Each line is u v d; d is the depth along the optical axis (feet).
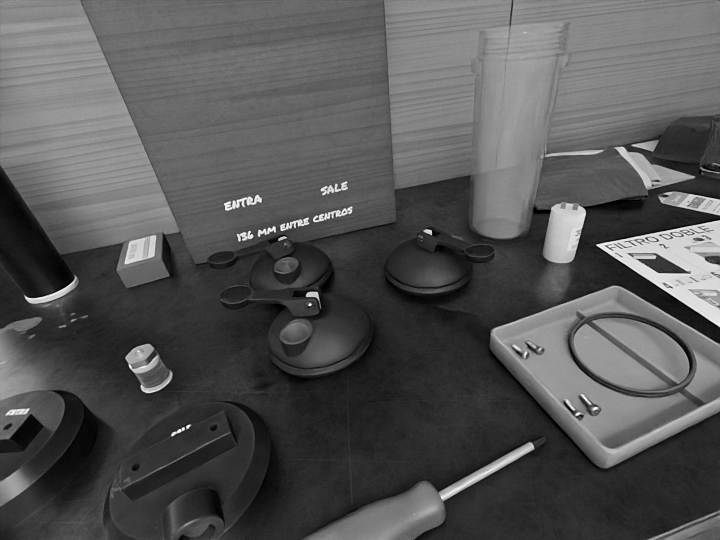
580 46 2.374
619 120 2.748
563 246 1.571
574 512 0.826
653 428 0.958
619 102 2.667
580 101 2.578
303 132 1.707
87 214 2.107
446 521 0.834
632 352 1.143
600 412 1.008
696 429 0.956
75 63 1.755
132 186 2.093
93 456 1.051
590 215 1.952
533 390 1.054
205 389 1.214
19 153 1.877
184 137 1.587
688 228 1.753
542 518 0.822
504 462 0.896
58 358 1.407
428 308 1.448
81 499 0.953
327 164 1.814
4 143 1.840
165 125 1.545
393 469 0.941
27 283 1.678
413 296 1.520
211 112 1.565
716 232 1.703
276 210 1.866
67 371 1.345
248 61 1.507
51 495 0.959
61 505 0.946
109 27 1.341
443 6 2.045
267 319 1.484
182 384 1.241
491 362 1.197
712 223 1.770
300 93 1.619
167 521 0.720
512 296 1.462
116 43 1.369
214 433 0.872
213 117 1.577
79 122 1.876
